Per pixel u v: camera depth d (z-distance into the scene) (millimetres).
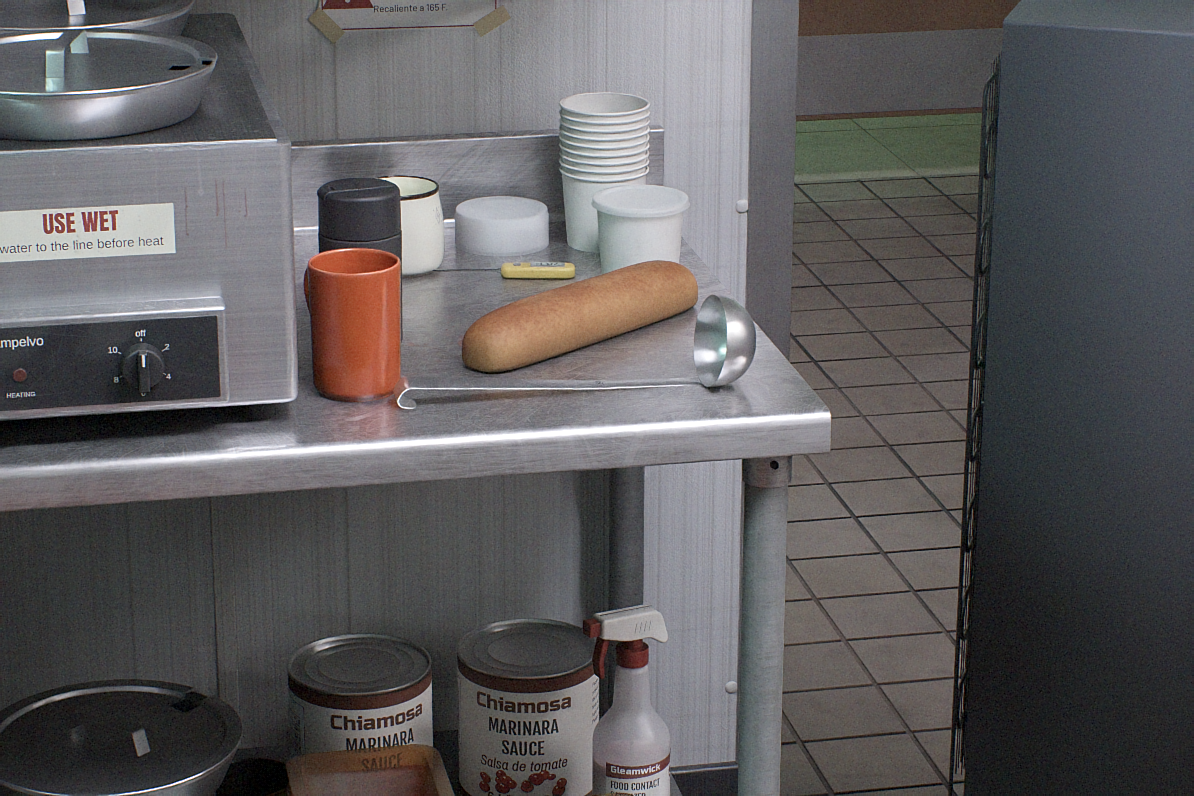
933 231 6301
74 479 2486
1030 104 2828
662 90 3237
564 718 3144
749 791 2773
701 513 3419
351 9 3132
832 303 5798
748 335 2641
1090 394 2903
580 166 3066
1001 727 3050
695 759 3526
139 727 2870
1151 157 2808
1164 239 2830
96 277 2492
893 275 5984
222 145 2484
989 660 3030
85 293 2494
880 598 4375
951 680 4096
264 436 2545
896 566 4496
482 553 3377
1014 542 2979
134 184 2472
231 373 2546
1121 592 2961
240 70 2748
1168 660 2969
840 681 4091
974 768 3075
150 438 2539
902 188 6643
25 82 2512
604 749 3055
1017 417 2935
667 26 3214
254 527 3307
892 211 6469
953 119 7279
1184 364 2864
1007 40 2815
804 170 6793
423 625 3391
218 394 2517
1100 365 2891
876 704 4020
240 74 2732
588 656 3175
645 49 3217
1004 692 3036
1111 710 3006
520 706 3127
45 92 2453
